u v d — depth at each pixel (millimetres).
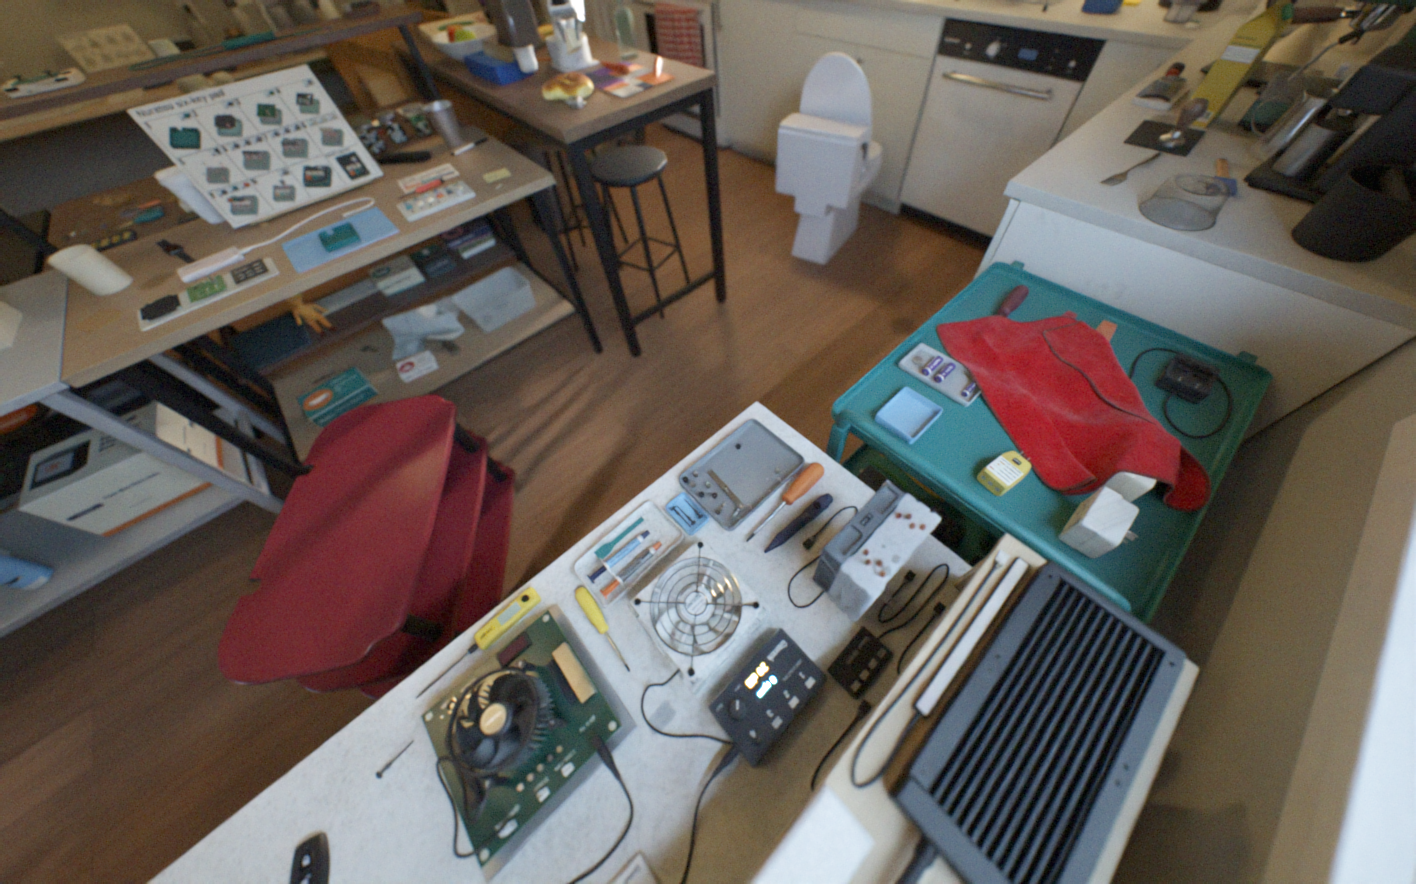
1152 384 766
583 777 484
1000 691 386
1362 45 1197
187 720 1215
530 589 606
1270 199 820
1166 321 860
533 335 1770
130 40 2391
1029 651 407
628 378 1884
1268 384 725
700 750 500
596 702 507
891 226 2453
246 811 492
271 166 1264
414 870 455
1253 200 821
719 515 667
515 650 540
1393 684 330
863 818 359
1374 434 584
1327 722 367
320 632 909
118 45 2373
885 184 2394
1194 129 993
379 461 1161
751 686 508
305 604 946
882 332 1956
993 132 1902
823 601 587
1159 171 904
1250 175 837
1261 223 778
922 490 1039
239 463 1440
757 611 533
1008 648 401
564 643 532
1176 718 385
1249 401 730
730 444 743
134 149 2668
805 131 1824
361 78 2495
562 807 478
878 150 2113
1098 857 319
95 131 2544
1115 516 573
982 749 364
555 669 524
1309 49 1164
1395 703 324
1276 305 737
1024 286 899
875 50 2051
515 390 1884
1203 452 683
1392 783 298
